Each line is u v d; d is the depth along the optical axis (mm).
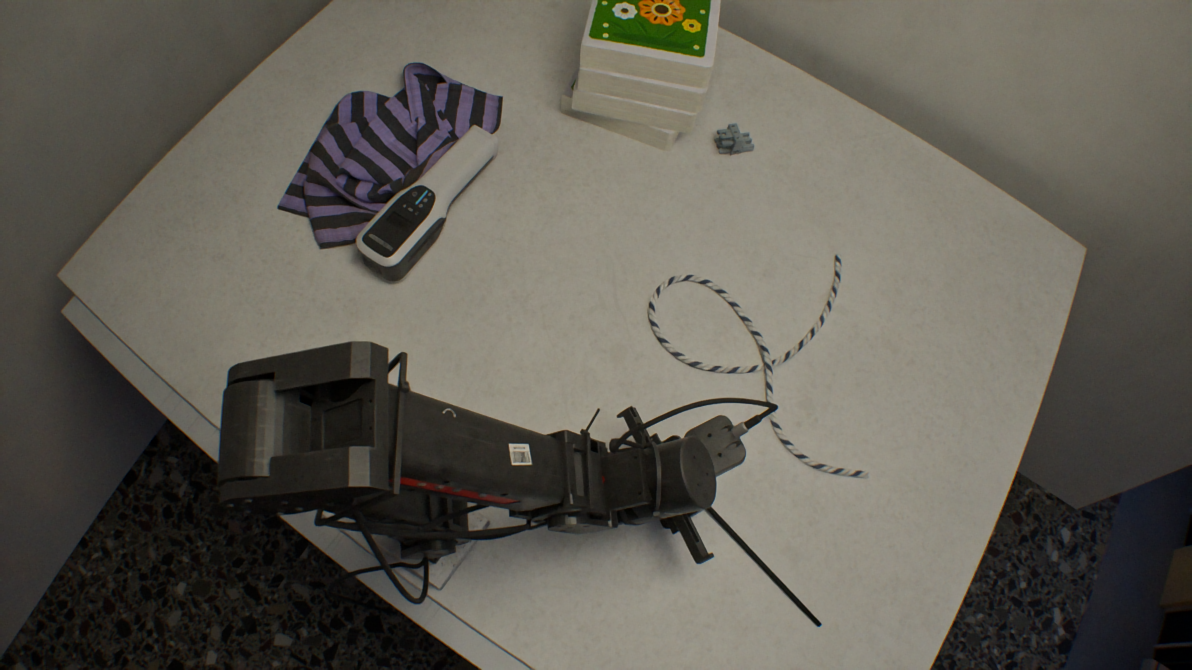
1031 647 1505
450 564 766
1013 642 1511
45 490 1308
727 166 1005
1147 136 843
